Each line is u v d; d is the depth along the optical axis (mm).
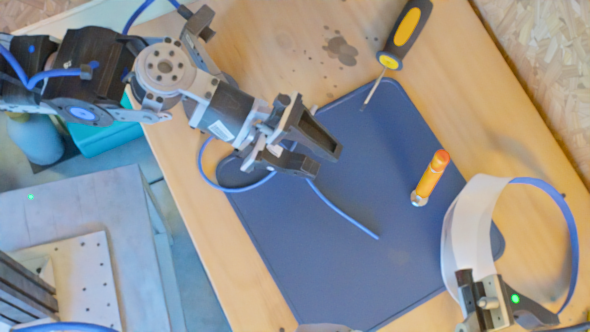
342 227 909
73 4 1079
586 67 842
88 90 790
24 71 825
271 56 986
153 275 1323
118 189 1375
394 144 944
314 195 922
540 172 936
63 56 821
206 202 921
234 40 994
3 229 1349
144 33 996
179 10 820
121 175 1383
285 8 1010
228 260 898
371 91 949
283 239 904
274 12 1008
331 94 969
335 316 874
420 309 880
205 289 1790
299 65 982
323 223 910
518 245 906
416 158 938
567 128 932
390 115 957
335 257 897
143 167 1890
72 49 821
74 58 811
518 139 950
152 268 1327
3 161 1893
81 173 1883
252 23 1002
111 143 1872
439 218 913
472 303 637
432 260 896
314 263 894
